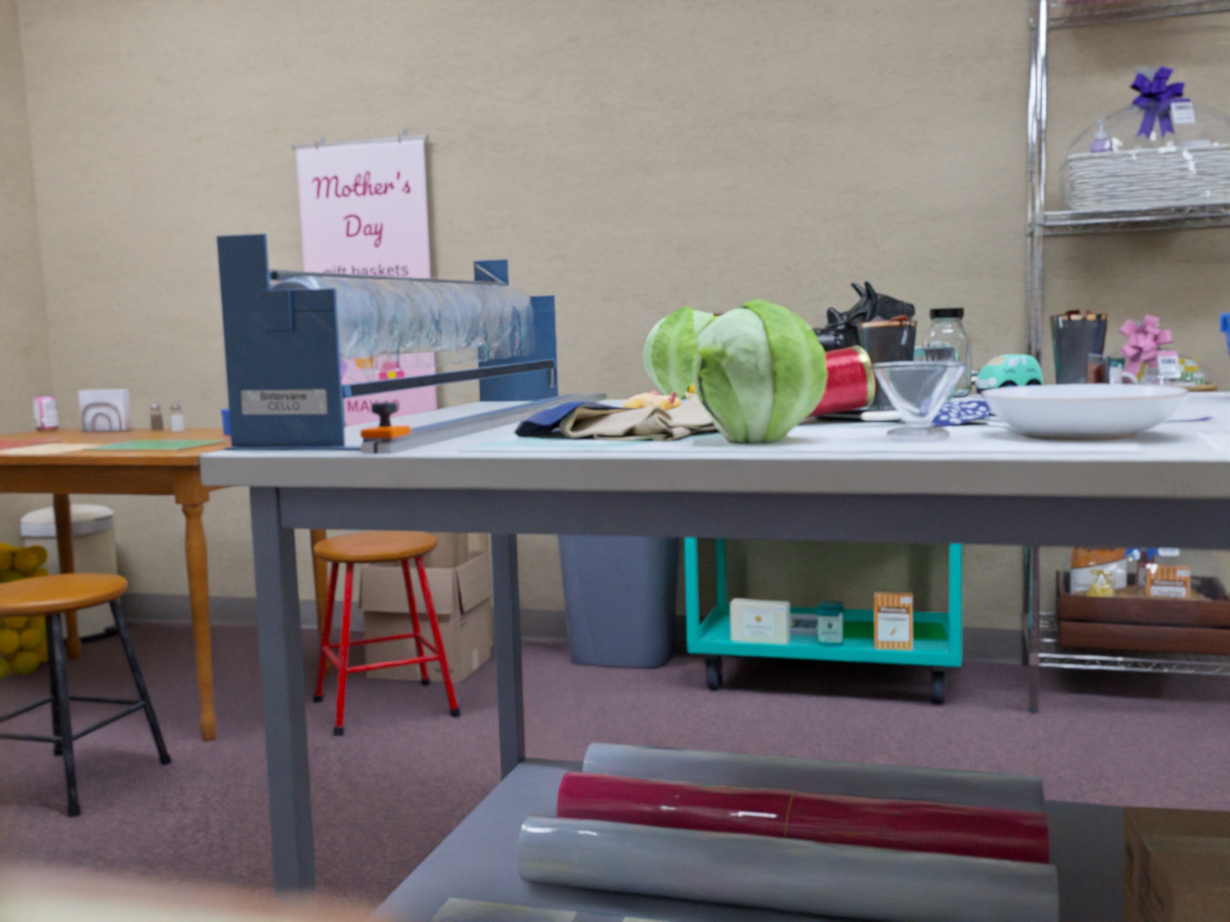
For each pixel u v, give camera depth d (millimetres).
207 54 4065
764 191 3597
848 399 1589
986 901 1603
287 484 1455
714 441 1430
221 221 4129
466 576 3555
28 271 4293
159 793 2760
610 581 3581
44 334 4366
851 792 1967
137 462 2990
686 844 1738
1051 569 3499
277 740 1552
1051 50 3330
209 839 2502
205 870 2360
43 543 4051
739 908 1733
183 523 4325
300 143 4009
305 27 3952
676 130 3649
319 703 3375
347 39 3915
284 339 1496
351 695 3438
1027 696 3251
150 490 3049
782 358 1336
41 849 2485
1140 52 3269
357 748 3006
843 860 1674
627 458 1330
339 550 3139
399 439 1464
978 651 3583
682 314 1990
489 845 1965
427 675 3503
